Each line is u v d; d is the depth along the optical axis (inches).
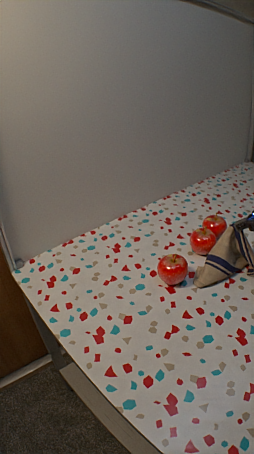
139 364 19.14
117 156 31.76
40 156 25.55
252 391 16.29
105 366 19.05
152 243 31.39
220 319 22.19
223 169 48.42
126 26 24.32
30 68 20.77
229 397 16.20
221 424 14.54
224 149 46.04
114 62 25.81
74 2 19.59
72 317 23.00
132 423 15.20
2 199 24.74
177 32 28.69
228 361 18.74
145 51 27.42
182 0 26.49
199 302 23.94
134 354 19.89
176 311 23.25
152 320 22.57
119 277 27.03
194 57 32.40
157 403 16.41
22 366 46.87
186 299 24.33
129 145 32.20
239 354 19.13
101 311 23.54
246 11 38.32
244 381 17.10
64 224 30.90
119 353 20.00
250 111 47.11
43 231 29.40
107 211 34.38
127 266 28.33
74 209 30.96
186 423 14.94
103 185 32.25
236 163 50.84
